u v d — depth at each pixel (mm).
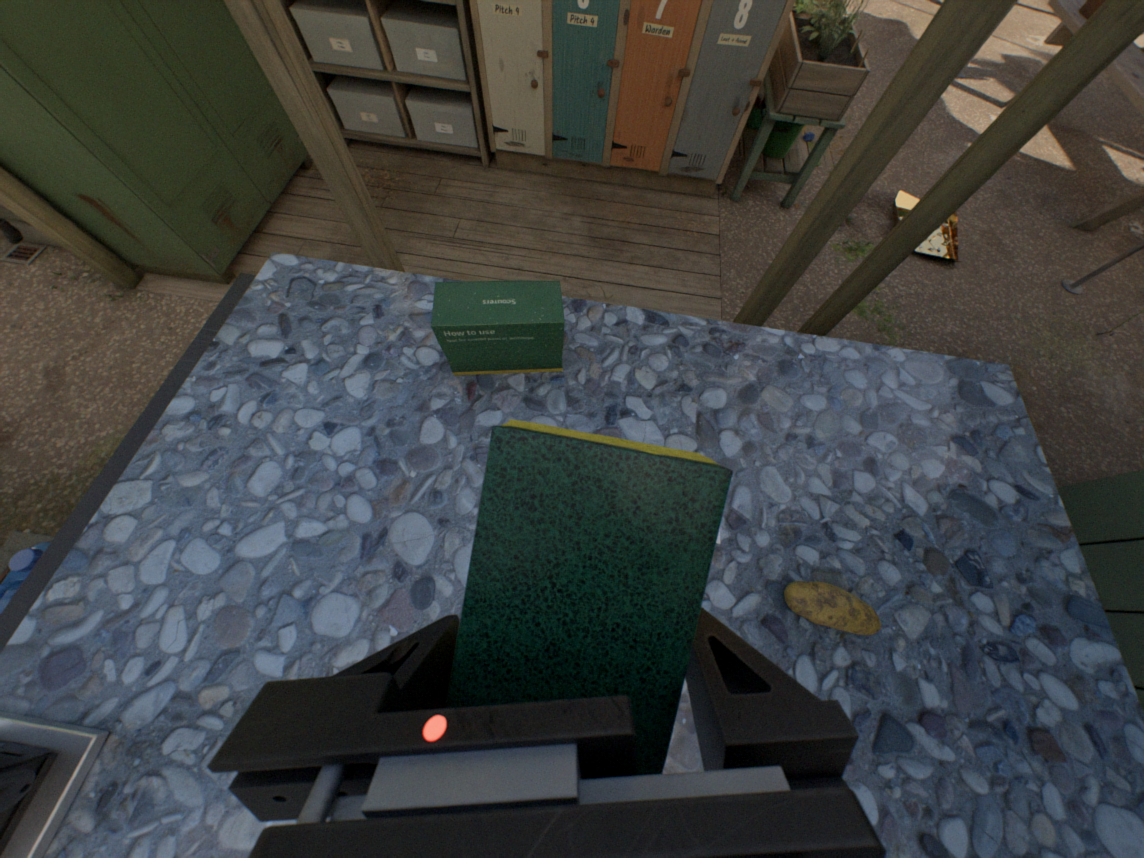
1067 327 1787
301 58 823
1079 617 448
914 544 475
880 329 1728
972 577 461
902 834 360
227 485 465
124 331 1540
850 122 2426
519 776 71
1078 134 2493
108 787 348
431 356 555
